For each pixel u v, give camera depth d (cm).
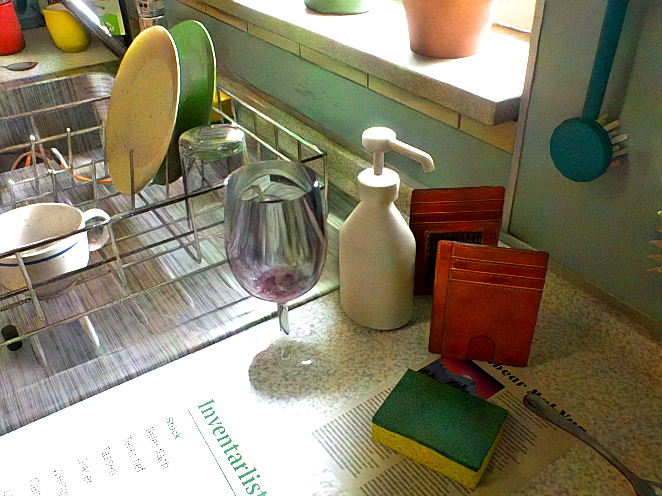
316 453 43.6
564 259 54.3
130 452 44.0
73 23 122.1
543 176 53.1
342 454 43.4
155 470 42.7
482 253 44.9
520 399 47.2
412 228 53.8
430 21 59.3
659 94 42.2
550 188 52.9
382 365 50.6
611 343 51.2
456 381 48.9
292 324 55.1
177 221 66.4
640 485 40.5
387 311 52.4
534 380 48.8
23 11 136.4
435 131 63.0
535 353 51.4
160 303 58.7
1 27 122.4
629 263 48.8
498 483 41.2
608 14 40.7
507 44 65.0
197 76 68.8
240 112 97.4
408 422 42.6
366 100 71.4
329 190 75.0
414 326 54.5
